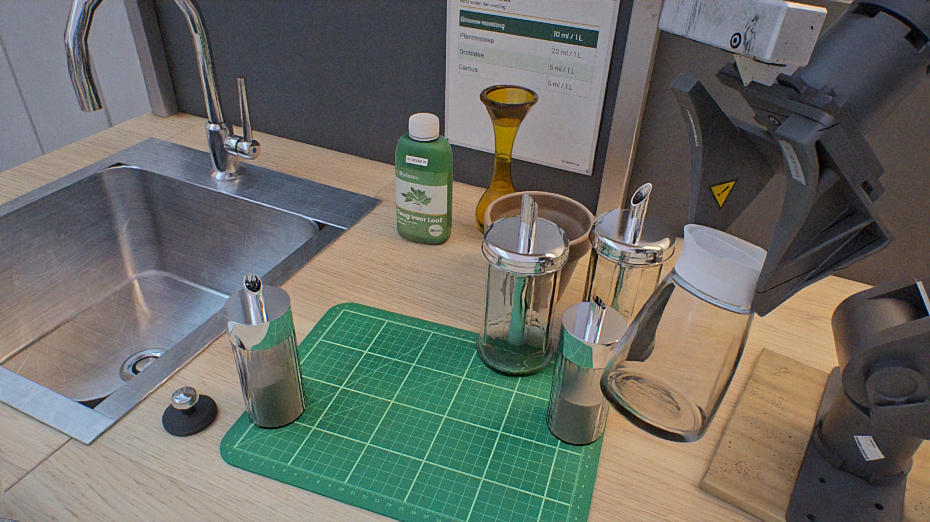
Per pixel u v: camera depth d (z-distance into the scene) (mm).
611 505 490
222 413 549
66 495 478
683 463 525
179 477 495
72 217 875
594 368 480
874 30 329
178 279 988
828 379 586
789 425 547
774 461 515
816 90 323
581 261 763
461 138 871
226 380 581
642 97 714
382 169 941
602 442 536
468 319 665
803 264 360
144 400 557
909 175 668
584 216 665
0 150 1463
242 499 481
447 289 707
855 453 485
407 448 523
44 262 853
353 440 528
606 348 469
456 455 520
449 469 508
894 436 462
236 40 955
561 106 787
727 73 364
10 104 1354
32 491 480
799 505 470
